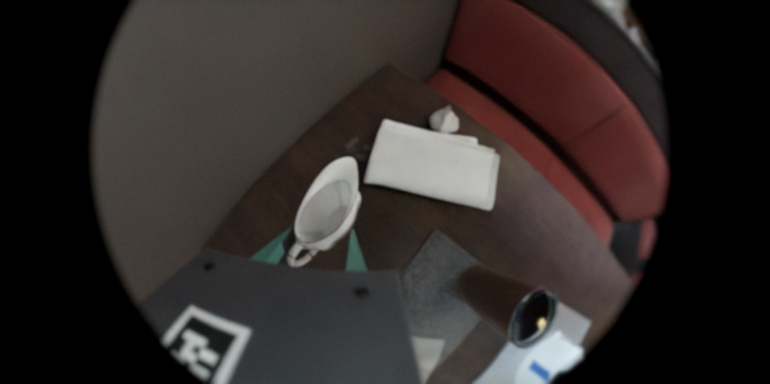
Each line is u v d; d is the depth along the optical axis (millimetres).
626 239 587
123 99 65
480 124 384
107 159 60
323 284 74
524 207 305
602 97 318
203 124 175
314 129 379
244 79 194
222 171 244
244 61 178
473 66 683
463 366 177
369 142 366
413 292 250
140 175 109
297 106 316
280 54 217
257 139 279
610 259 213
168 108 121
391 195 324
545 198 309
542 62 439
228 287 56
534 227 286
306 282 73
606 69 273
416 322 226
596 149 428
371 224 303
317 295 66
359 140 368
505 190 322
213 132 195
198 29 106
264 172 345
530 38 417
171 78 108
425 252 278
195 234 238
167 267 182
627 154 303
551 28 343
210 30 118
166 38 81
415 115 392
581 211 528
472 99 763
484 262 268
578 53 318
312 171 342
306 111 346
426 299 244
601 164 431
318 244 155
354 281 78
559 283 225
